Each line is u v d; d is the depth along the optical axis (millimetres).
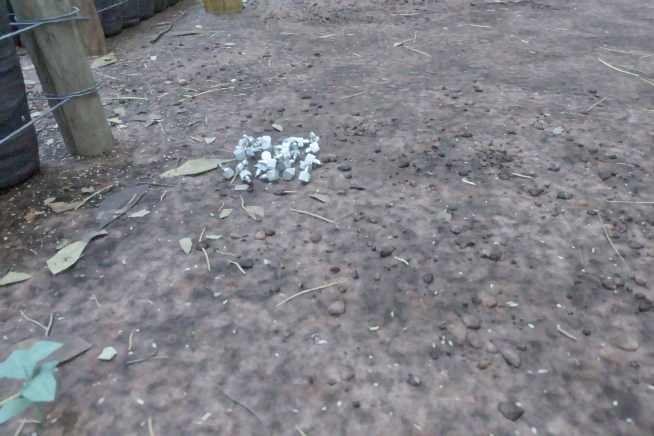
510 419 247
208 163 504
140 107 645
